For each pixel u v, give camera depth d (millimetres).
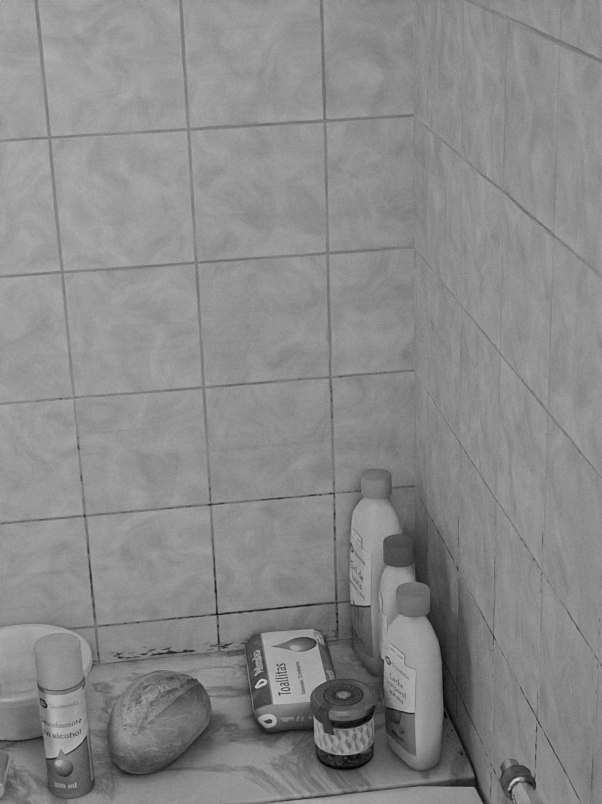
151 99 1639
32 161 1645
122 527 1822
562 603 1271
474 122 1425
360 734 1641
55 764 1612
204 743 1713
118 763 1648
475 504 1550
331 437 1816
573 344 1181
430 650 1599
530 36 1225
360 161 1696
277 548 1861
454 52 1478
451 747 1690
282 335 1760
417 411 1802
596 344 1126
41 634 1827
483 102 1387
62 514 1804
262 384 1779
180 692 1676
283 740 1713
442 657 1778
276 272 1730
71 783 1619
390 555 1679
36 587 1835
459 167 1497
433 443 1727
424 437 1774
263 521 1845
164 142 1658
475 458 1533
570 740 1281
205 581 1864
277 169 1686
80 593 1846
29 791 1640
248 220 1703
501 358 1400
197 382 1766
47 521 1805
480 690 1598
